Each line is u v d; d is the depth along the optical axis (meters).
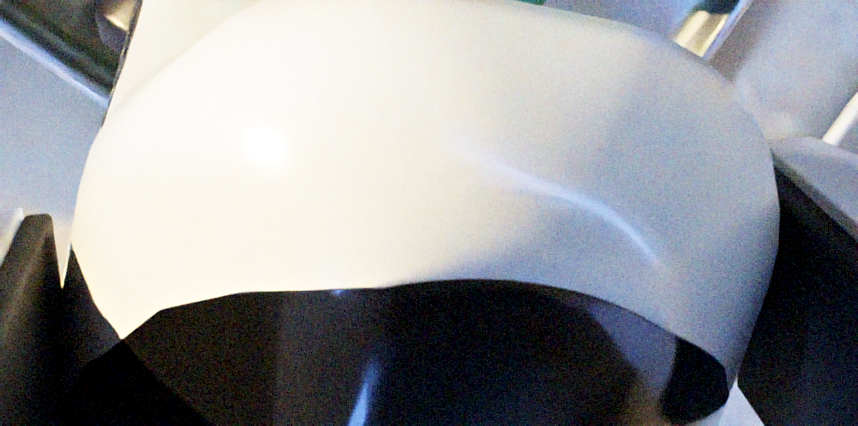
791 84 0.350
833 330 0.101
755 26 0.347
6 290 0.103
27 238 0.113
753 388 0.122
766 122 0.350
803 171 0.113
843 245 0.100
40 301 0.111
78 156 0.327
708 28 0.336
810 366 0.107
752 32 0.347
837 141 0.336
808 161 0.116
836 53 0.351
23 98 0.324
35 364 0.106
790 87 0.350
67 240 0.328
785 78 0.349
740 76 0.348
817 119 0.351
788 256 0.110
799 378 0.109
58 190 0.327
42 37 0.319
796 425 0.111
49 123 0.326
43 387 0.108
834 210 0.106
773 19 0.348
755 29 0.347
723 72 0.347
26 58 0.324
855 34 0.351
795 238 0.108
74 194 0.328
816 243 0.103
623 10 0.339
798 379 0.110
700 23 0.340
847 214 0.103
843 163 0.115
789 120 0.350
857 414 0.098
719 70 0.347
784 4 0.348
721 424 0.351
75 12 0.322
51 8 0.321
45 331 0.111
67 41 0.321
